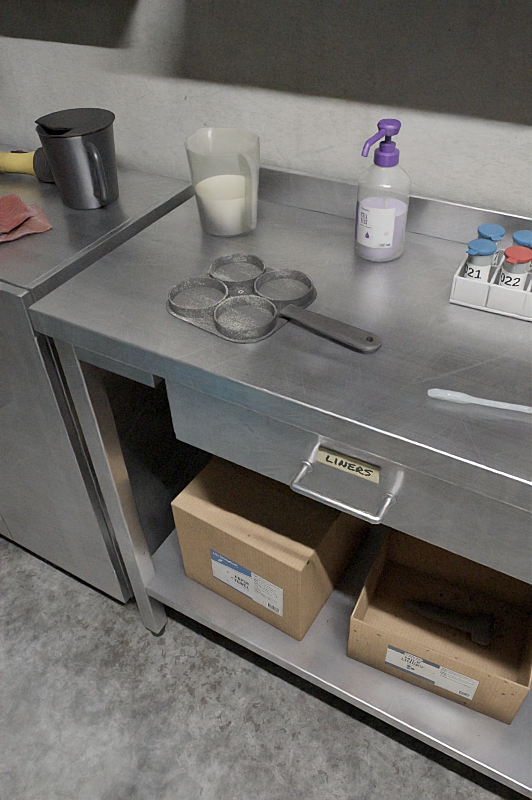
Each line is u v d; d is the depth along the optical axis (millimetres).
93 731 1311
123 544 1228
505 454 638
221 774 1242
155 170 1206
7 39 1196
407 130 921
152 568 1315
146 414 1273
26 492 1343
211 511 1153
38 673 1408
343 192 1014
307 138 1008
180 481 1485
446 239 974
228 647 1440
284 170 1048
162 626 1444
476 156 894
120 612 1515
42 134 1062
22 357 1004
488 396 703
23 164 1187
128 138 1192
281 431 780
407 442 658
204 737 1295
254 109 1025
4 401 1132
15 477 1322
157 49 1048
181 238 1009
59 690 1378
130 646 1449
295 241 988
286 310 817
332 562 1206
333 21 882
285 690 1362
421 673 1103
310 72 942
